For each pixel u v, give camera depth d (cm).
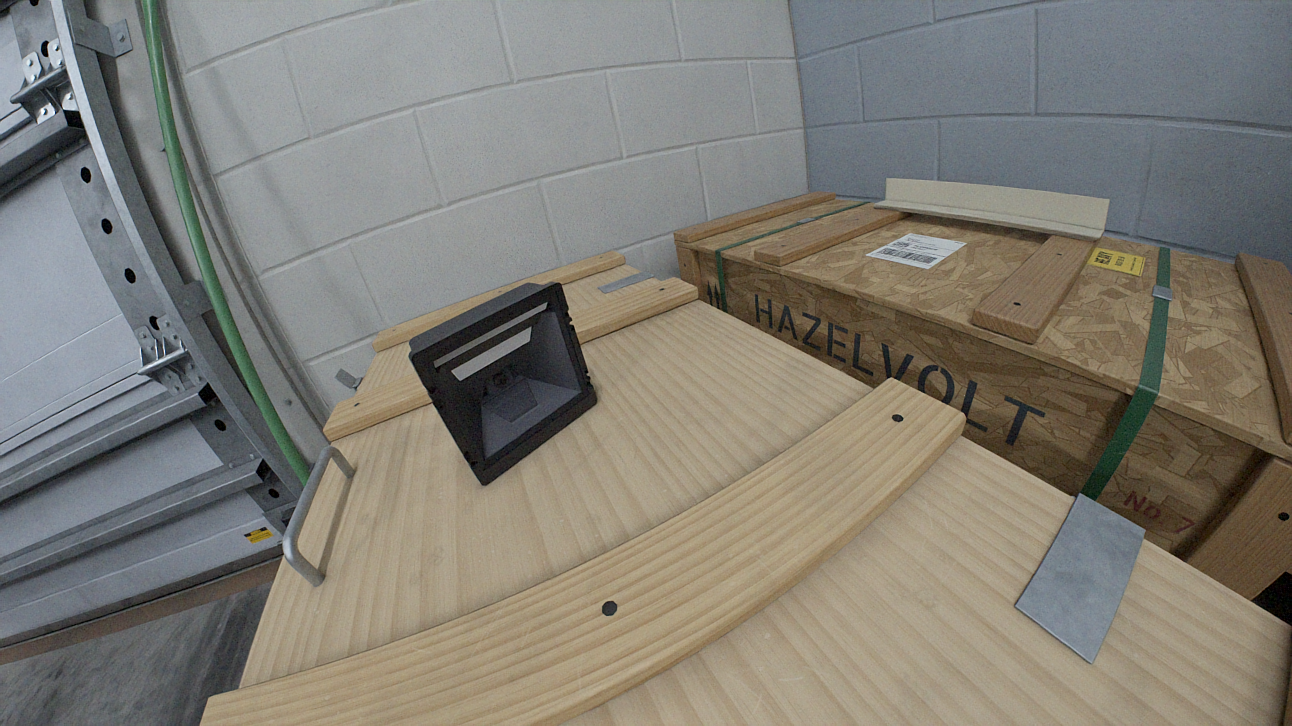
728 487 20.2
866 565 15.7
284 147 51.9
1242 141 22.0
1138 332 22.5
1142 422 18.0
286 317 60.5
